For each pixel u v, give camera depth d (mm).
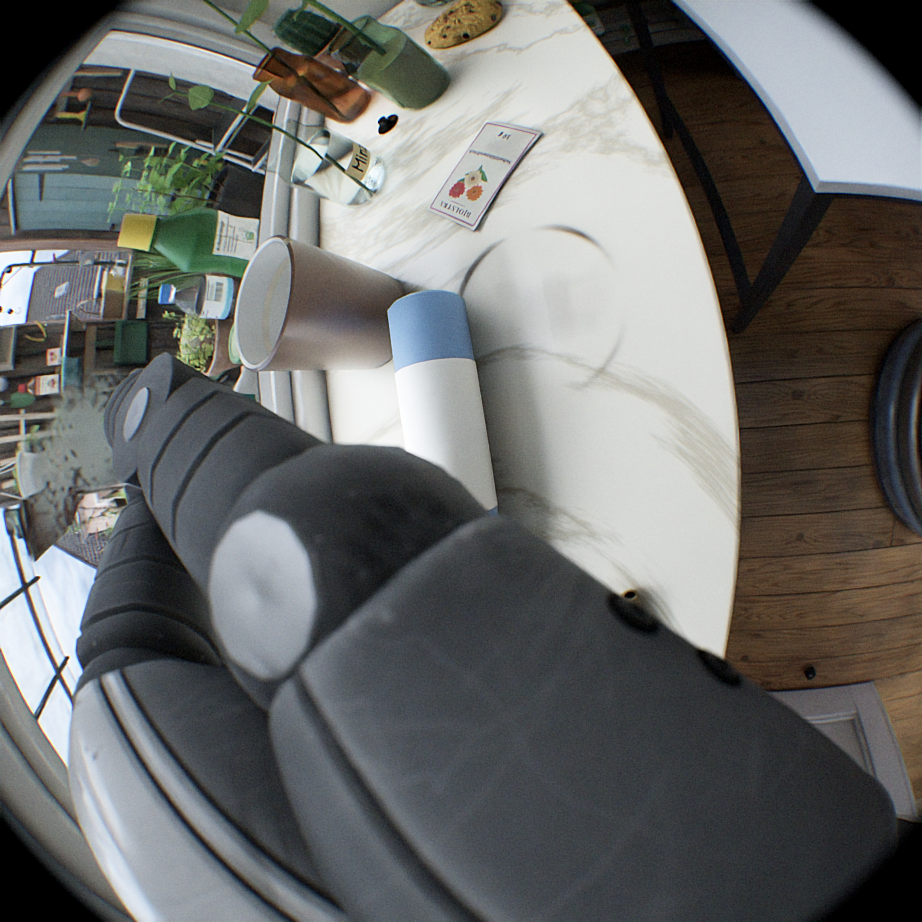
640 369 161
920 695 337
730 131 566
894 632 478
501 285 195
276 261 188
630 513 174
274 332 219
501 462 213
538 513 204
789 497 722
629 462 172
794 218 221
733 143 578
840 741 414
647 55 381
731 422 140
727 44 112
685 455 155
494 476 217
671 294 145
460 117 184
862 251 445
